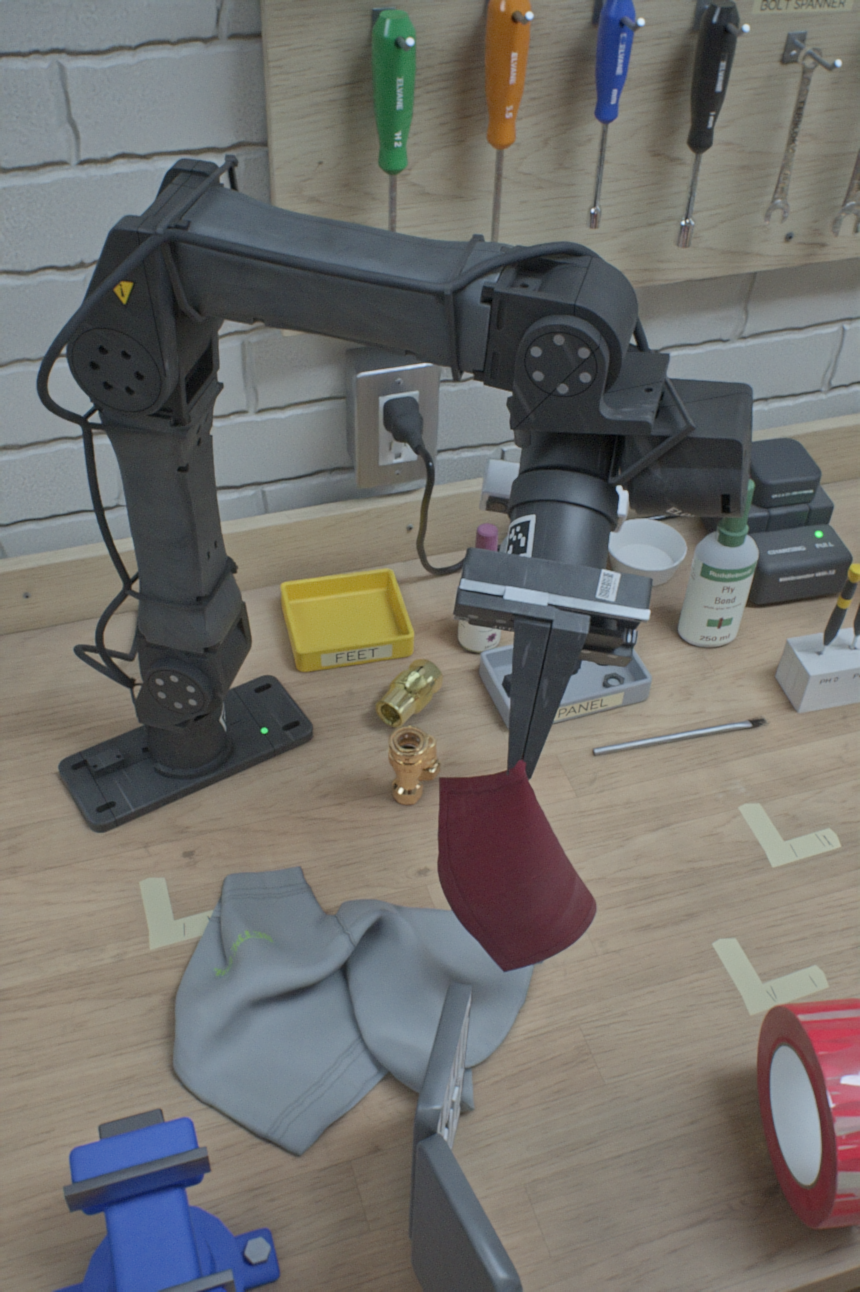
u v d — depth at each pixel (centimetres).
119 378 74.2
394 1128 82.2
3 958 90.0
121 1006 87.7
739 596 109.9
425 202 98.4
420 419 106.0
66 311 99.2
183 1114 82.5
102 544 110.4
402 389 107.2
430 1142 65.2
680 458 69.5
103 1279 73.9
